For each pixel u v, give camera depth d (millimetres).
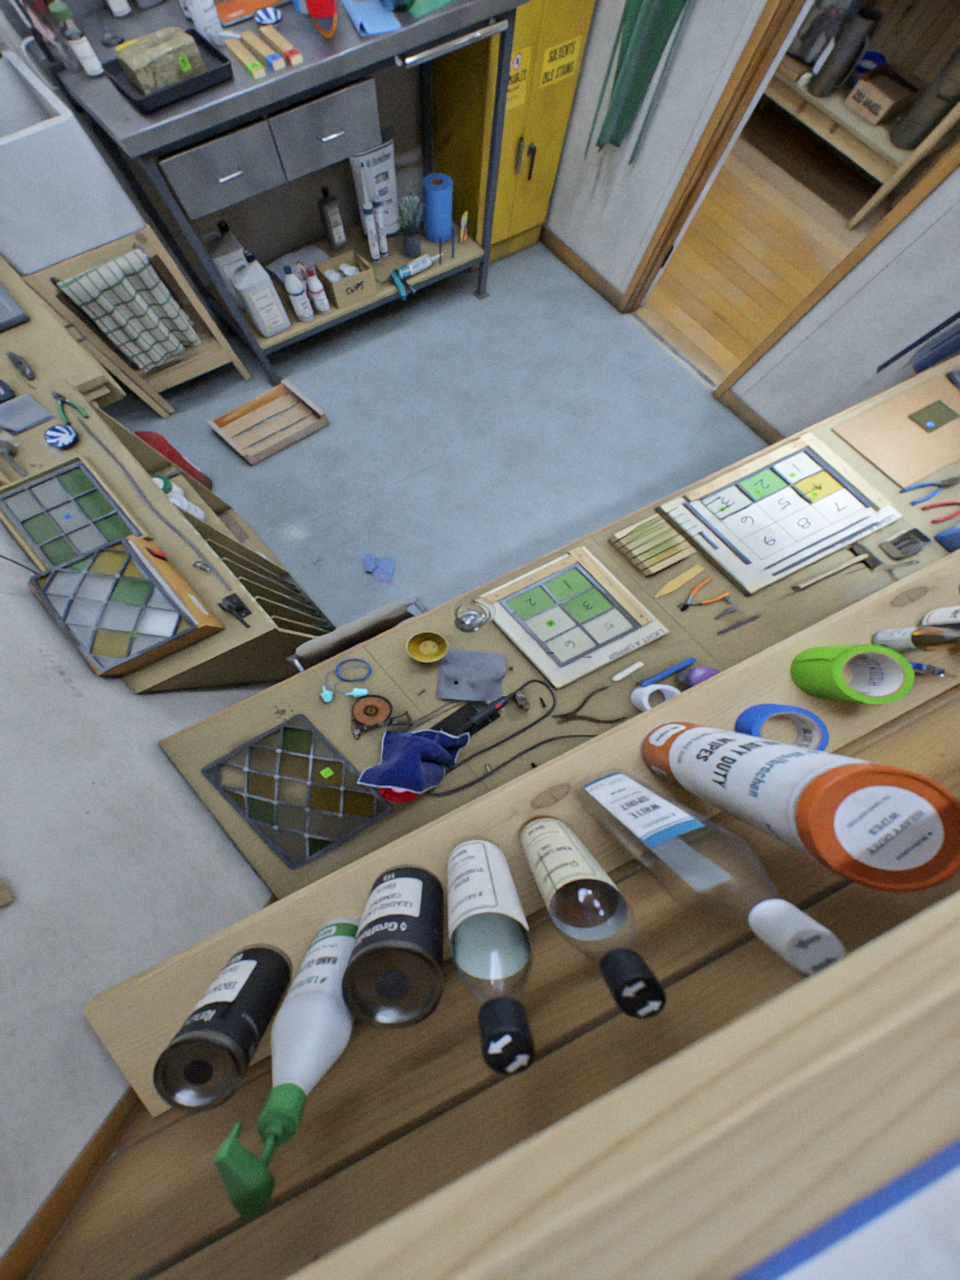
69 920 458
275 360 1890
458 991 352
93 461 899
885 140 1745
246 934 398
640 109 1359
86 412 917
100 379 1041
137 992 391
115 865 544
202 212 1178
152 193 1389
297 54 986
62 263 1215
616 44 1221
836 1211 97
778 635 778
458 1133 247
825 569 796
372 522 1767
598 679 768
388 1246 108
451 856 386
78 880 495
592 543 808
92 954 453
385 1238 110
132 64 931
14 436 909
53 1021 390
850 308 1302
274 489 1794
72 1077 373
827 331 1385
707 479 827
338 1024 291
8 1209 299
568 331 1900
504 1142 231
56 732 618
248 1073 375
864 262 1209
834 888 284
